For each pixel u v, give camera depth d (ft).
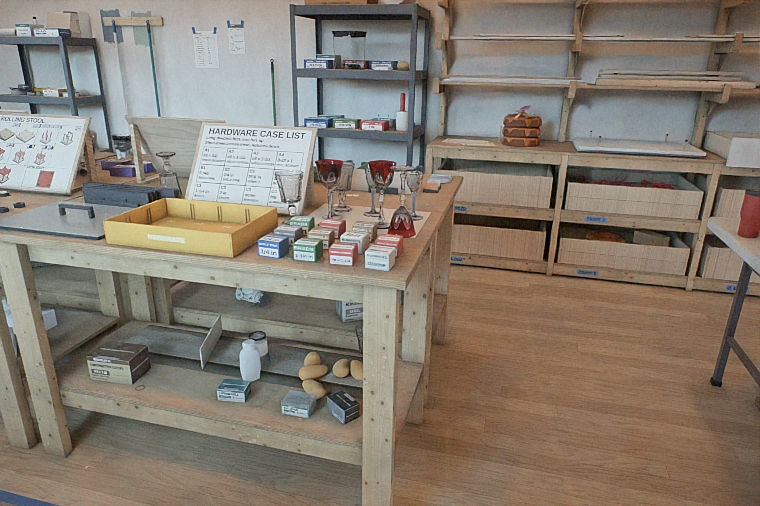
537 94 12.346
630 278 11.358
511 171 12.917
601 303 10.484
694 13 11.063
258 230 5.039
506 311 10.080
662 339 9.150
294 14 11.486
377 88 13.241
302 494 5.768
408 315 6.418
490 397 7.489
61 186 6.578
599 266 11.448
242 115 14.405
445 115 12.954
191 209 5.638
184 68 14.387
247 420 5.497
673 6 11.116
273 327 7.620
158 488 5.815
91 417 6.936
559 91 12.206
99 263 5.282
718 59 10.920
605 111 12.098
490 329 9.392
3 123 7.007
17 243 5.133
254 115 14.316
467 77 11.708
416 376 6.312
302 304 8.111
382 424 4.888
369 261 4.423
